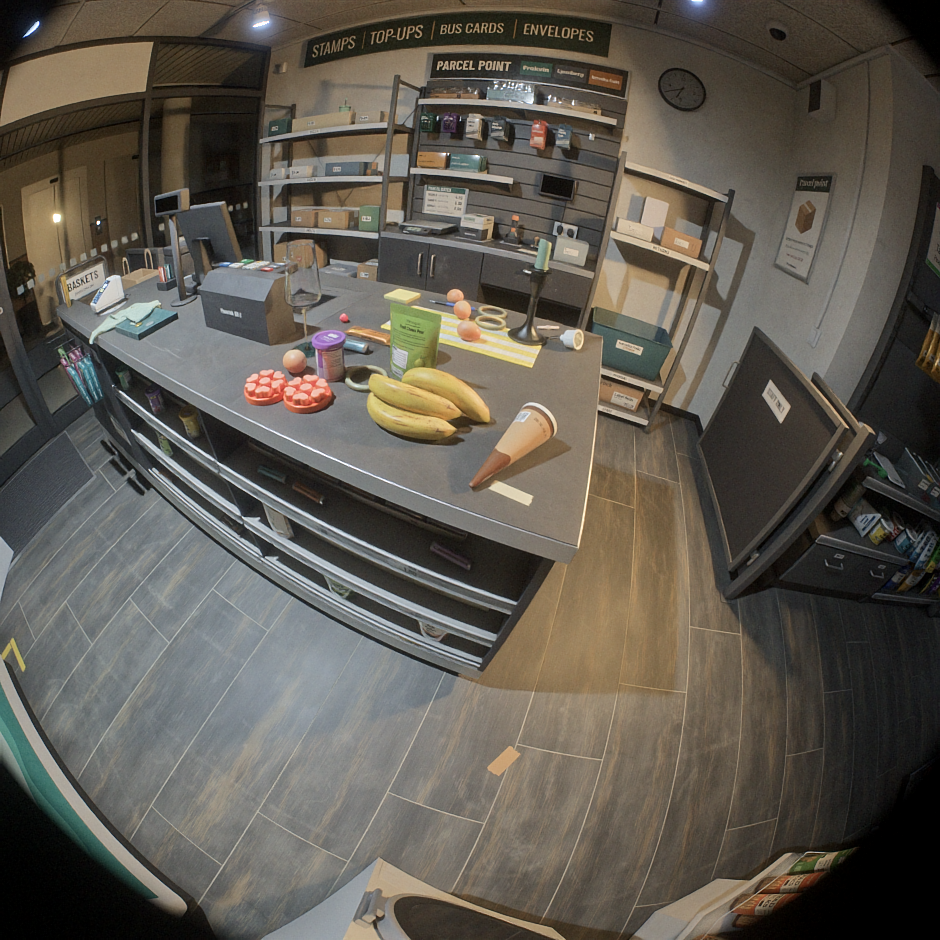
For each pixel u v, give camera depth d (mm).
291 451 521
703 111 1324
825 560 1028
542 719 883
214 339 723
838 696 687
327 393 583
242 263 1128
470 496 467
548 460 541
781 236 1431
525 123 1752
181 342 699
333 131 1943
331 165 1961
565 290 1913
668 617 1204
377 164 2063
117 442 1250
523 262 1908
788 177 1273
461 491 472
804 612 1132
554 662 1058
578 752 780
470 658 844
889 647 758
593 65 1384
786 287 1385
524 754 780
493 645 708
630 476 1885
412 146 2056
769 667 939
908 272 575
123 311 828
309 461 516
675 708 878
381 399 555
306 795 564
